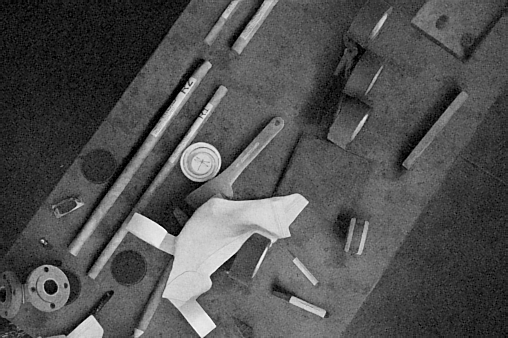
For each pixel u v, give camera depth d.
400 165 2.430
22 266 2.384
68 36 3.447
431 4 2.518
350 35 2.437
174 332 2.346
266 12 2.497
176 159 2.420
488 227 3.284
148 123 2.460
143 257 2.376
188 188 2.422
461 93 2.432
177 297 2.351
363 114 2.339
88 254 2.389
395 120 2.455
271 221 2.388
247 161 2.412
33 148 3.359
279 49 2.499
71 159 3.349
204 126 2.457
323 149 2.432
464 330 3.210
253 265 2.263
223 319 2.351
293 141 2.446
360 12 2.396
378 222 2.399
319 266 2.377
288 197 2.391
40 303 2.292
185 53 2.499
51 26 3.456
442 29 2.498
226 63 2.492
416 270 3.255
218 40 2.506
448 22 2.507
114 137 2.453
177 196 2.418
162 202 2.415
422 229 3.285
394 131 2.449
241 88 2.477
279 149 2.442
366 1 2.525
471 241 3.274
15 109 3.390
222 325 2.348
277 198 2.396
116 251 2.390
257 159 2.437
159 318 2.353
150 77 2.486
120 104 2.471
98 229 2.402
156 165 2.436
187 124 2.458
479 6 2.516
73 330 2.324
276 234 2.381
